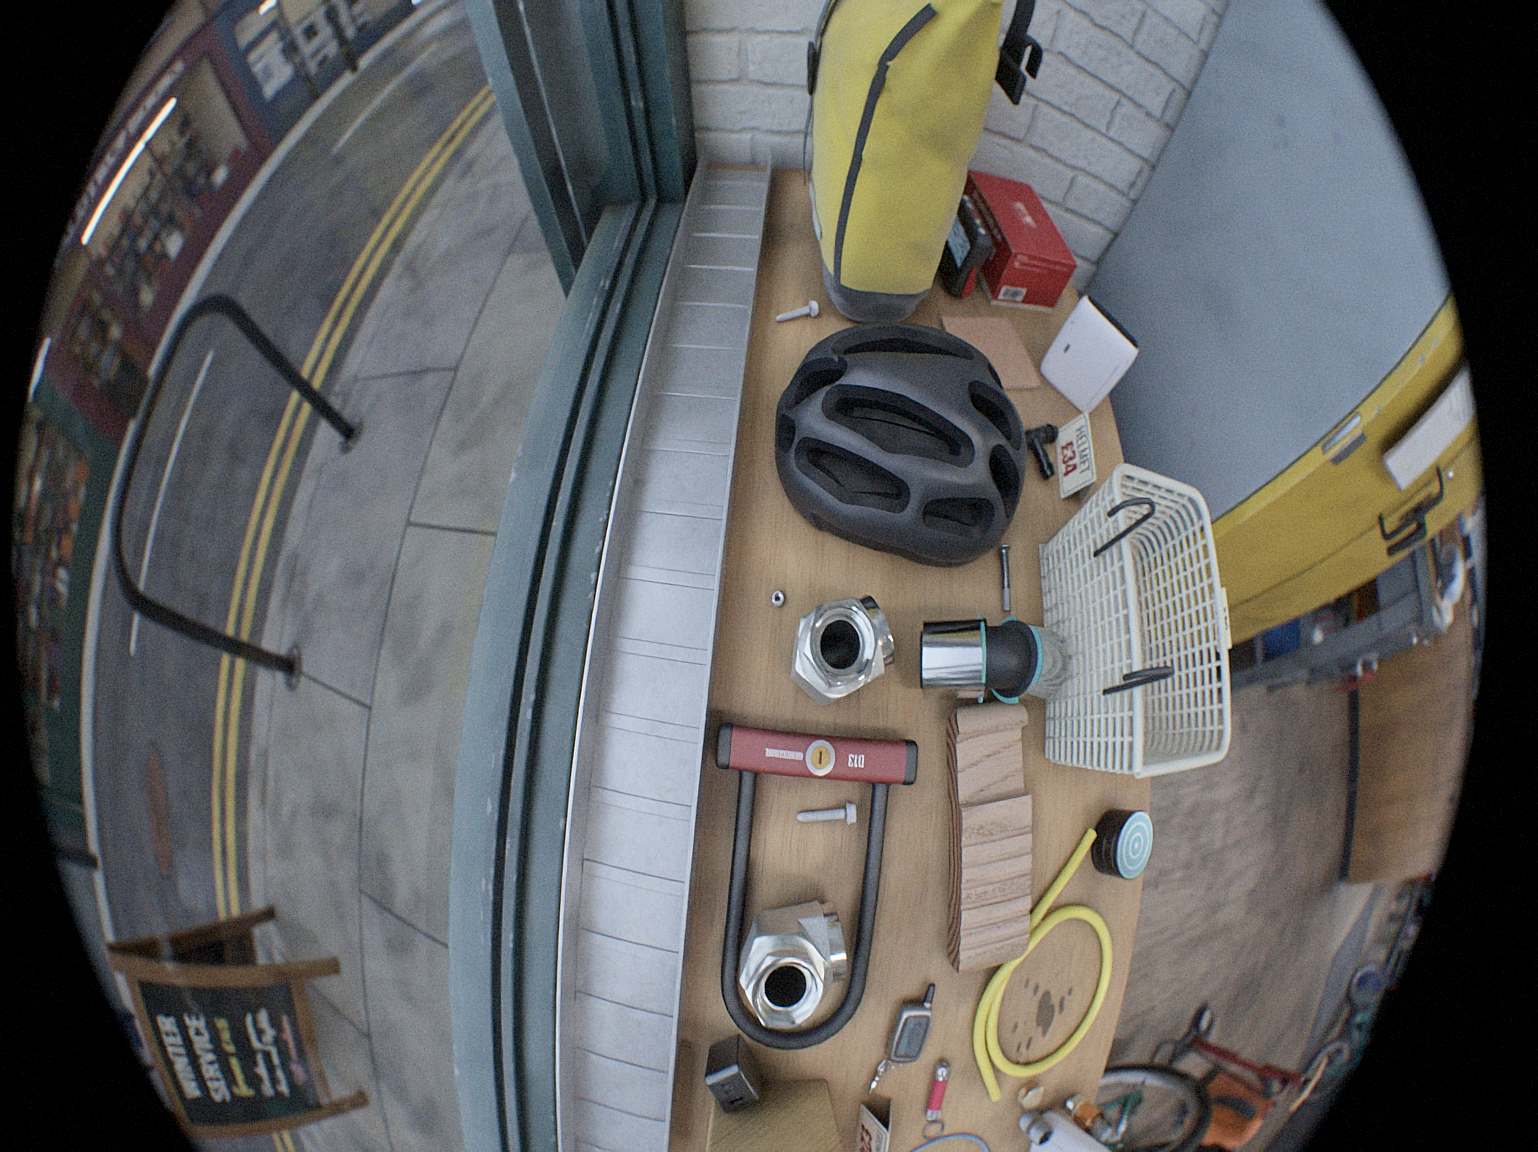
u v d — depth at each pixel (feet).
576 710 1.334
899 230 1.222
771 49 1.496
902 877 1.184
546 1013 1.049
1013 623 1.207
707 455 1.544
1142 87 1.012
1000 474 1.253
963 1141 0.860
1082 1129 0.666
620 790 1.255
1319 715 2.617
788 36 1.430
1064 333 1.454
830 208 1.256
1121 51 0.929
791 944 0.930
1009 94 0.807
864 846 1.215
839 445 1.234
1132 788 1.202
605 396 1.636
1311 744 2.535
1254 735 2.736
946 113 0.836
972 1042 0.997
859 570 1.444
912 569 1.443
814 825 1.237
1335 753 2.374
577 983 1.078
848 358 1.255
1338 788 2.184
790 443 1.416
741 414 1.517
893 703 1.329
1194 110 0.871
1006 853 1.086
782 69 1.581
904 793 1.254
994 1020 0.986
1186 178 1.101
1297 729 2.643
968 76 0.740
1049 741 1.248
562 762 1.287
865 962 1.065
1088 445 1.399
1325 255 0.412
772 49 1.496
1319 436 0.634
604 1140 0.893
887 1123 0.923
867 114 0.927
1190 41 0.631
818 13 1.312
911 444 1.225
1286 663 1.943
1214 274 1.090
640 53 1.303
